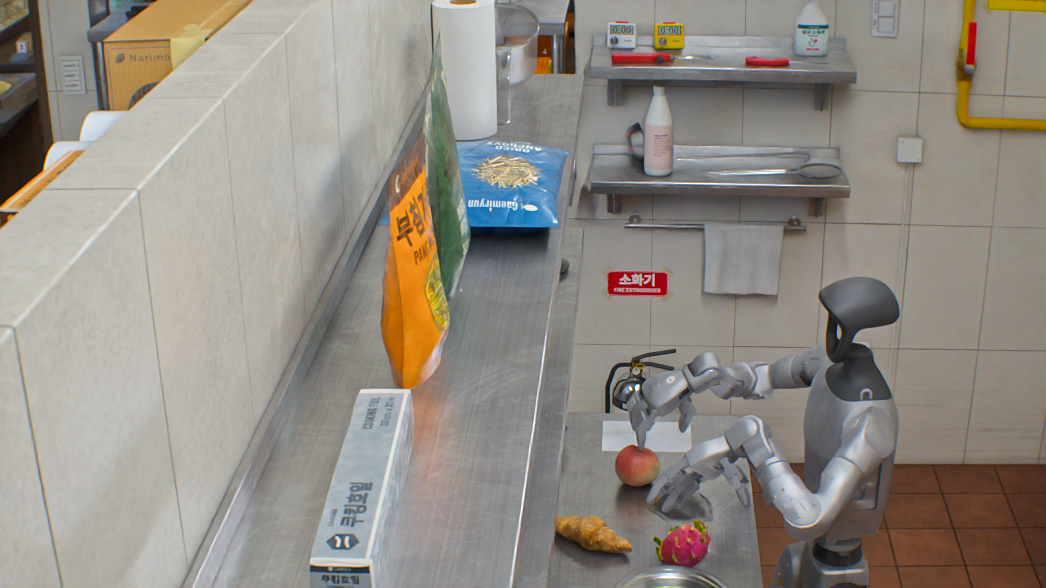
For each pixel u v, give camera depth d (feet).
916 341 14.314
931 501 14.185
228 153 4.397
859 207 13.805
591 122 13.697
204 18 6.690
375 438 4.546
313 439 4.916
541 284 6.085
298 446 4.873
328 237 5.905
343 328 5.726
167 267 3.830
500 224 6.466
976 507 14.043
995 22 12.952
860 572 8.787
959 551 13.346
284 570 4.200
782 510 7.854
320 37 5.652
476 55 7.724
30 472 2.918
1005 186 13.583
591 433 9.890
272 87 4.917
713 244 13.859
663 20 13.243
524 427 4.968
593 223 14.103
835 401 8.346
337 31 5.975
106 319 3.371
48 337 3.015
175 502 3.916
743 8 13.131
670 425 9.963
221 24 6.553
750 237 13.809
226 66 4.662
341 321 5.787
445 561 4.235
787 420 14.785
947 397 14.533
